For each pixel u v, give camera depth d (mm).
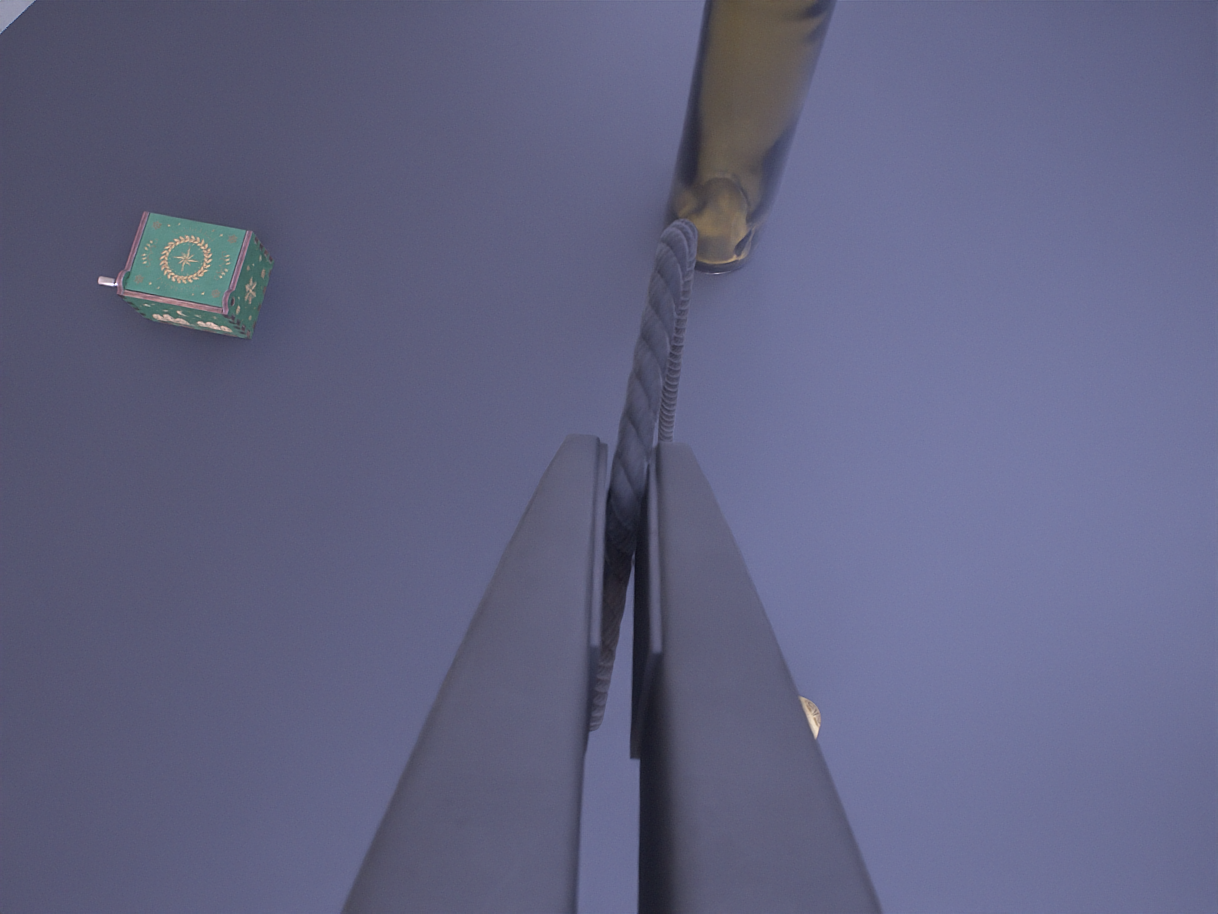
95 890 518
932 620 549
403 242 602
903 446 572
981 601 551
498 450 572
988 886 517
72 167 614
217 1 642
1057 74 628
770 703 92
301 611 551
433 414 577
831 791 85
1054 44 633
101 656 545
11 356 586
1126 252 599
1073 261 598
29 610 551
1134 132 618
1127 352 585
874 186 610
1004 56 631
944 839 522
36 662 545
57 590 554
